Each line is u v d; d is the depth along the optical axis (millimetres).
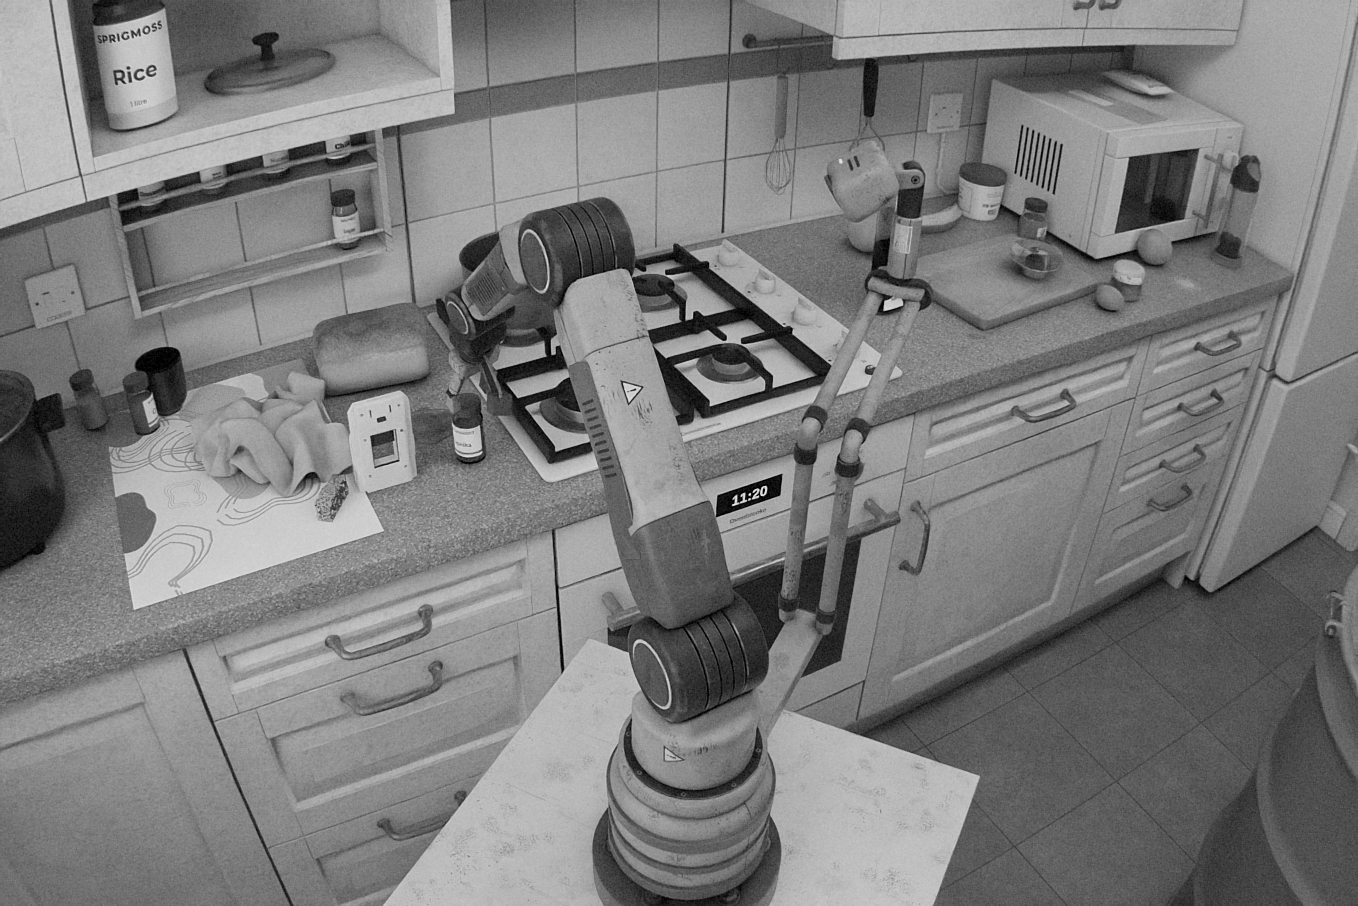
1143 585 2596
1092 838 2011
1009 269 1904
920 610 1978
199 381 1619
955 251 1955
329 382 1548
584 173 1814
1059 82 2094
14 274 1409
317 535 1327
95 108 1283
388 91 1260
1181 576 2566
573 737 1314
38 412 1267
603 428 904
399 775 1541
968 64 2073
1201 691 2316
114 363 1574
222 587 1249
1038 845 2007
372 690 1424
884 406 1590
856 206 1120
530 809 1226
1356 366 2320
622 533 921
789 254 1969
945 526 1865
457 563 1377
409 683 1450
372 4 1462
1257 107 1988
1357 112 1760
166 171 1176
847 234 1974
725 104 1868
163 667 1234
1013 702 2313
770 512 1609
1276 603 2547
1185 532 2432
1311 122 1874
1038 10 1671
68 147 1091
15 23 977
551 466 1438
